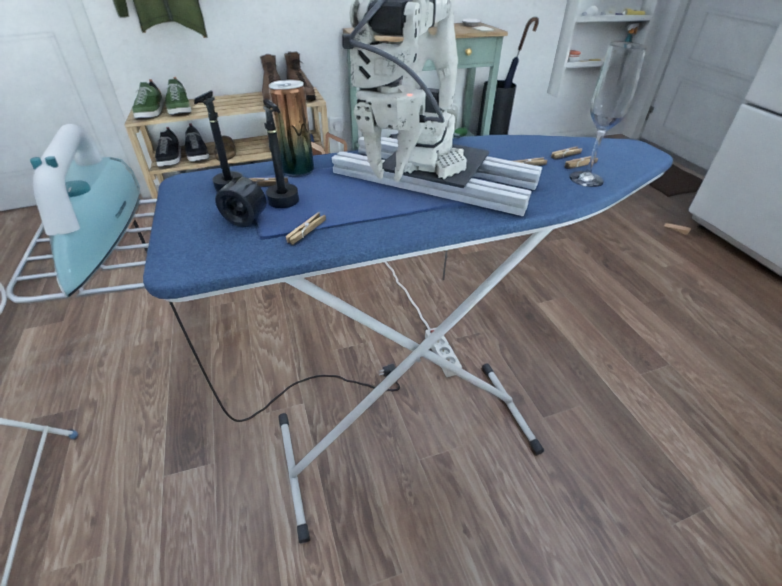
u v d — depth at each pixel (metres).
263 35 2.119
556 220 0.656
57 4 1.855
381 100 0.415
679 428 1.324
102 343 1.580
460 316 0.961
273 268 0.546
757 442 1.283
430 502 1.153
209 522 1.105
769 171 1.771
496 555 1.052
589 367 1.512
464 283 1.865
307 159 0.723
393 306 1.750
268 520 1.112
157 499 1.148
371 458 1.249
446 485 1.189
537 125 2.984
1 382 1.434
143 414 1.351
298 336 1.618
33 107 2.068
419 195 0.688
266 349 1.567
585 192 0.707
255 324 1.665
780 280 1.900
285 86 0.656
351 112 2.462
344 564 1.035
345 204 0.664
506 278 1.893
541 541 1.077
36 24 1.873
